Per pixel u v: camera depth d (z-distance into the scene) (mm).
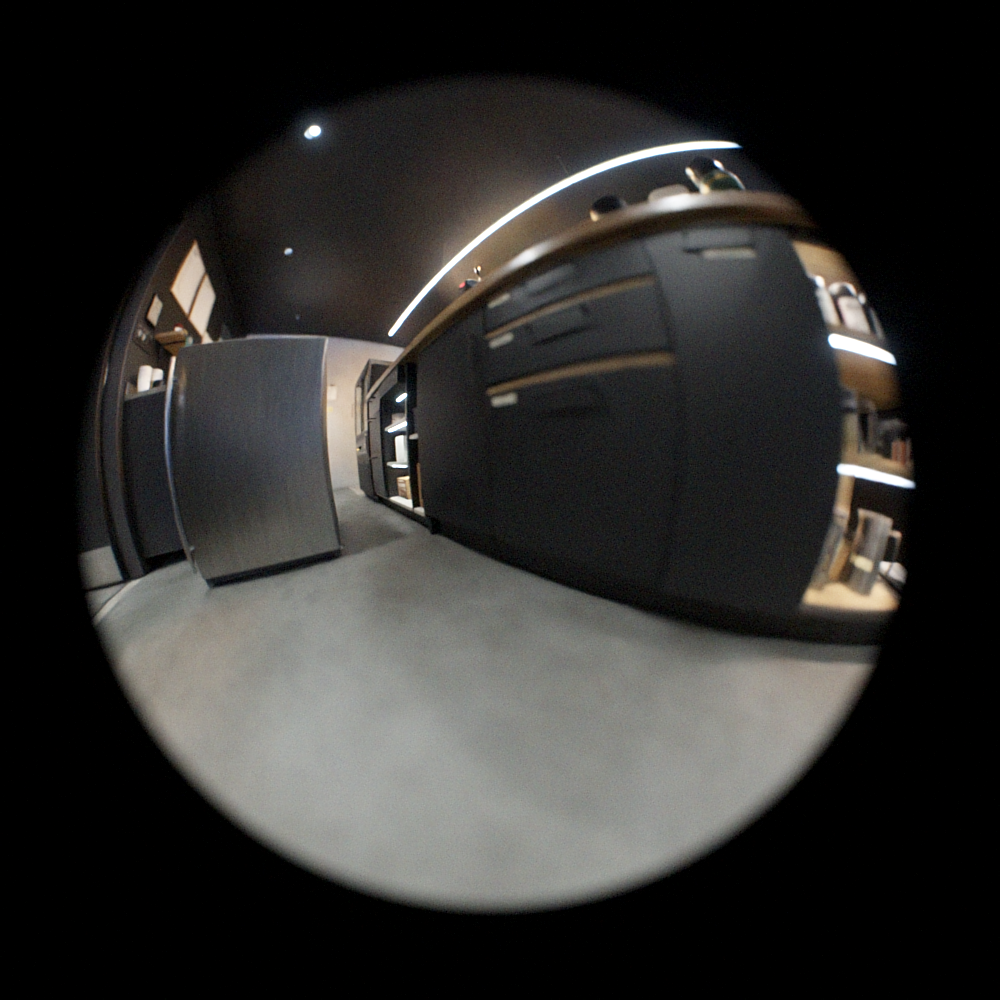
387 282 1349
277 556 458
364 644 301
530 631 362
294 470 495
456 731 164
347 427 2521
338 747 99
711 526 216
